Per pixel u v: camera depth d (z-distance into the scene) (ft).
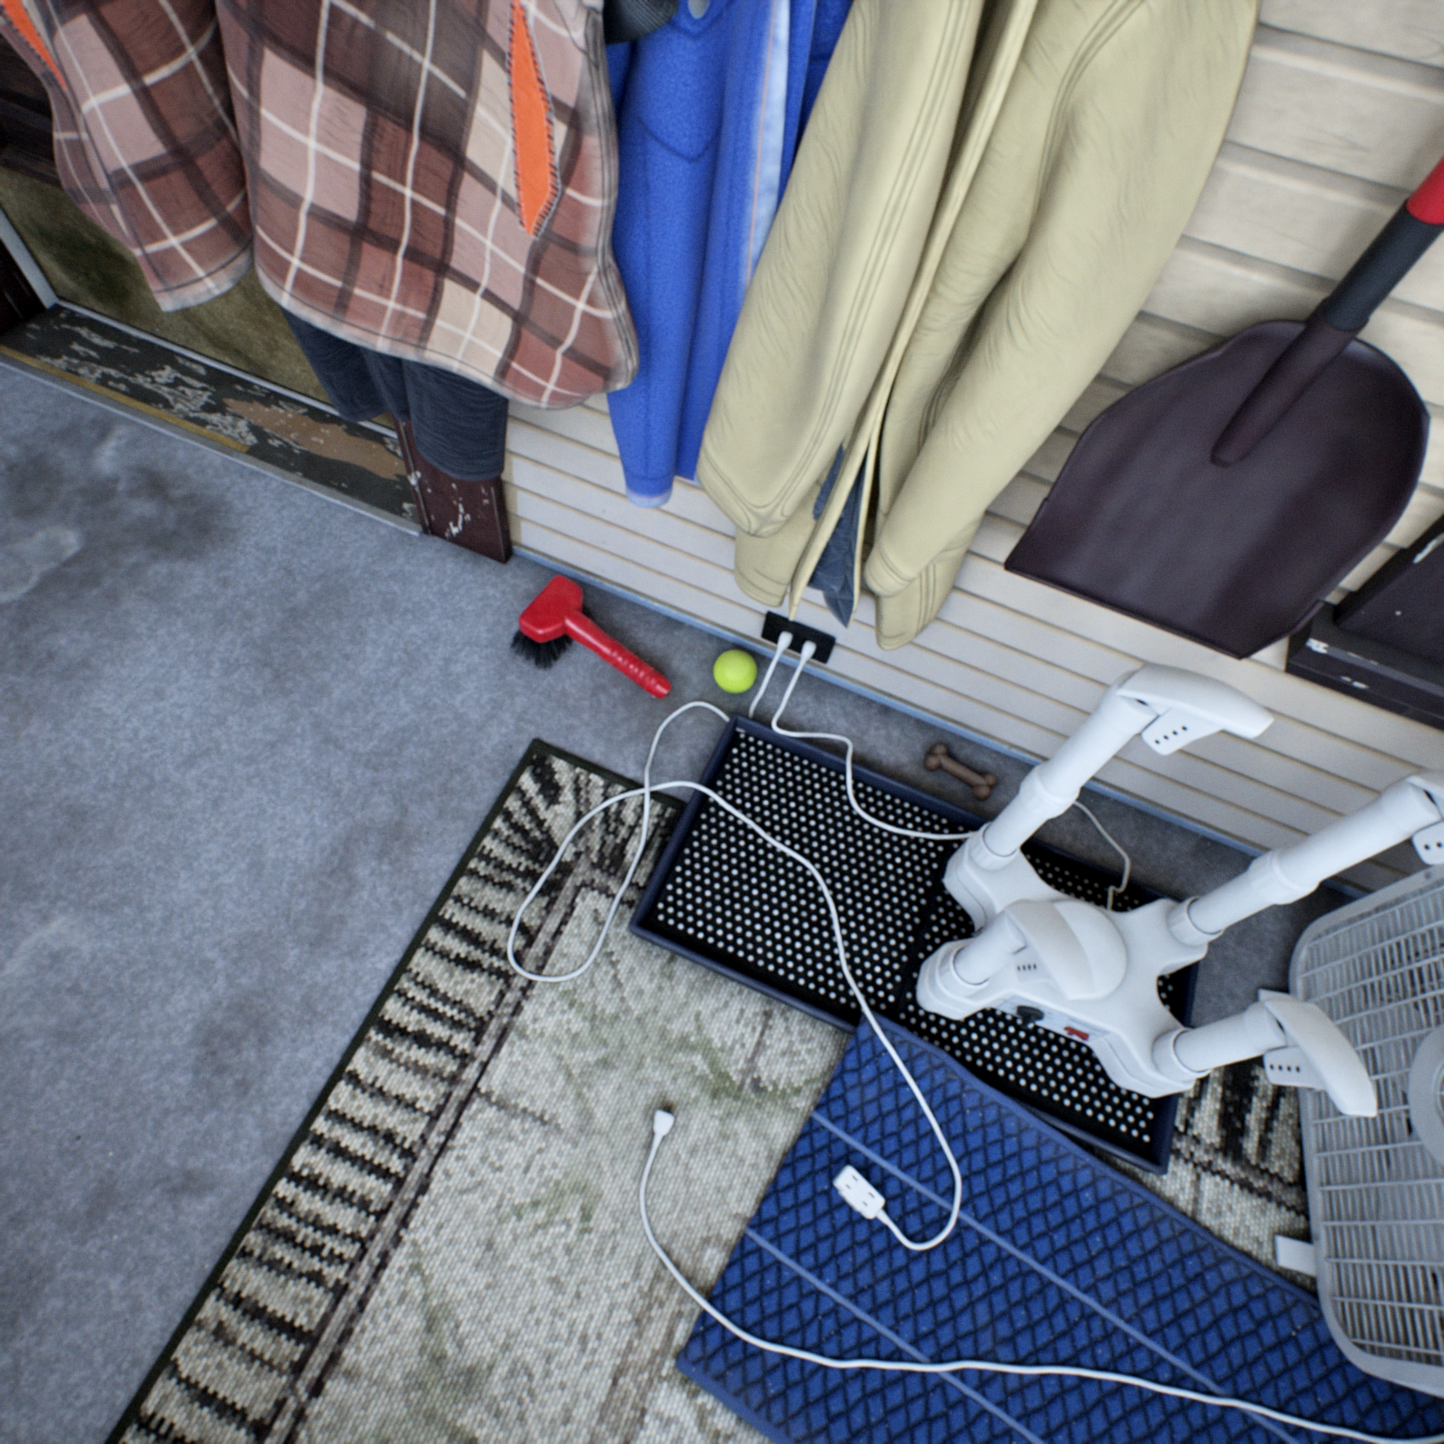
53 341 5.581
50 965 3.854
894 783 4.446
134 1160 3.535
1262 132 2.244
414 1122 3.659
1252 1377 3.468
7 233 5.326
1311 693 3.595
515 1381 3.283
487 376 2.978
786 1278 3.488
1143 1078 3.578
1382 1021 3.621
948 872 4.073
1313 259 2.409
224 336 5.366
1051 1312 3.508
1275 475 2.797
